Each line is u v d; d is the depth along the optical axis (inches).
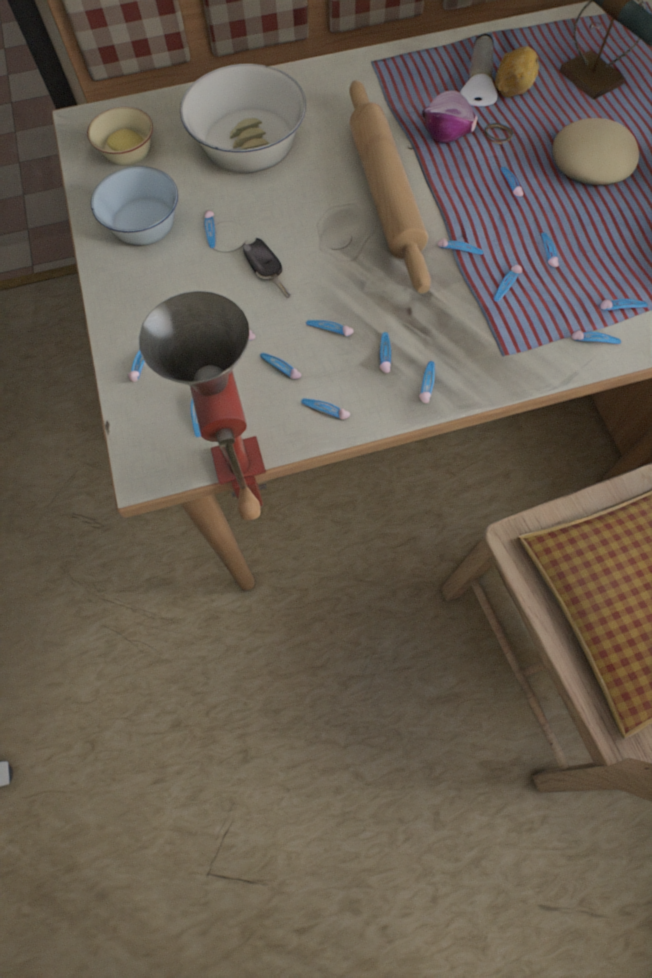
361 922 48.29
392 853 50.03
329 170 37.90
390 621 57.08
